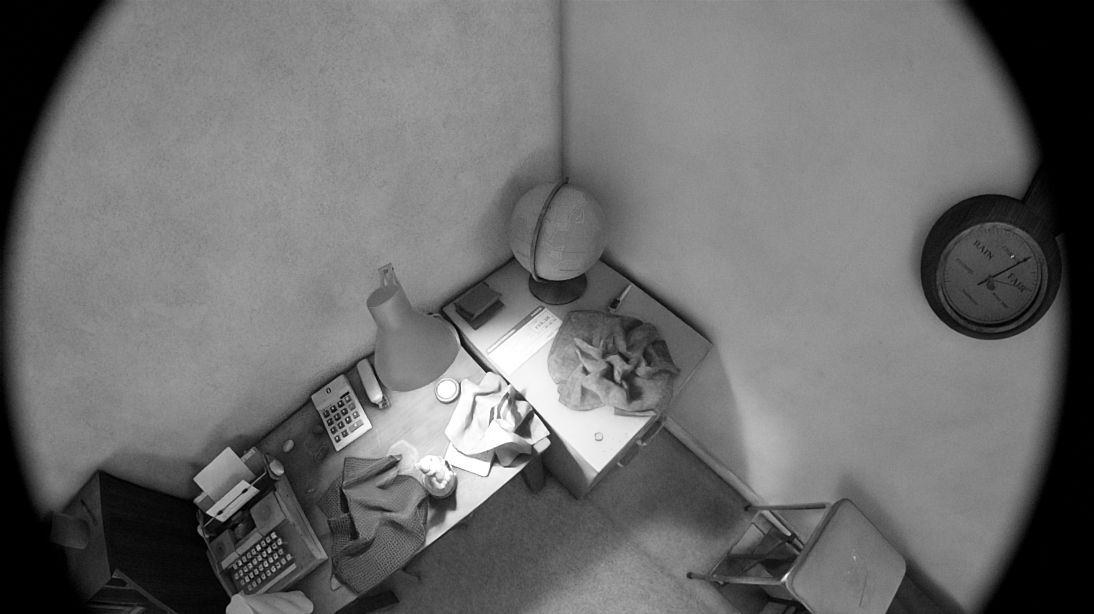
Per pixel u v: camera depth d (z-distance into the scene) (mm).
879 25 240
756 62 427
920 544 546
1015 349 253
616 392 780
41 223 193
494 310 986
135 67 215
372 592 1105
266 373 699
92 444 376
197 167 372
